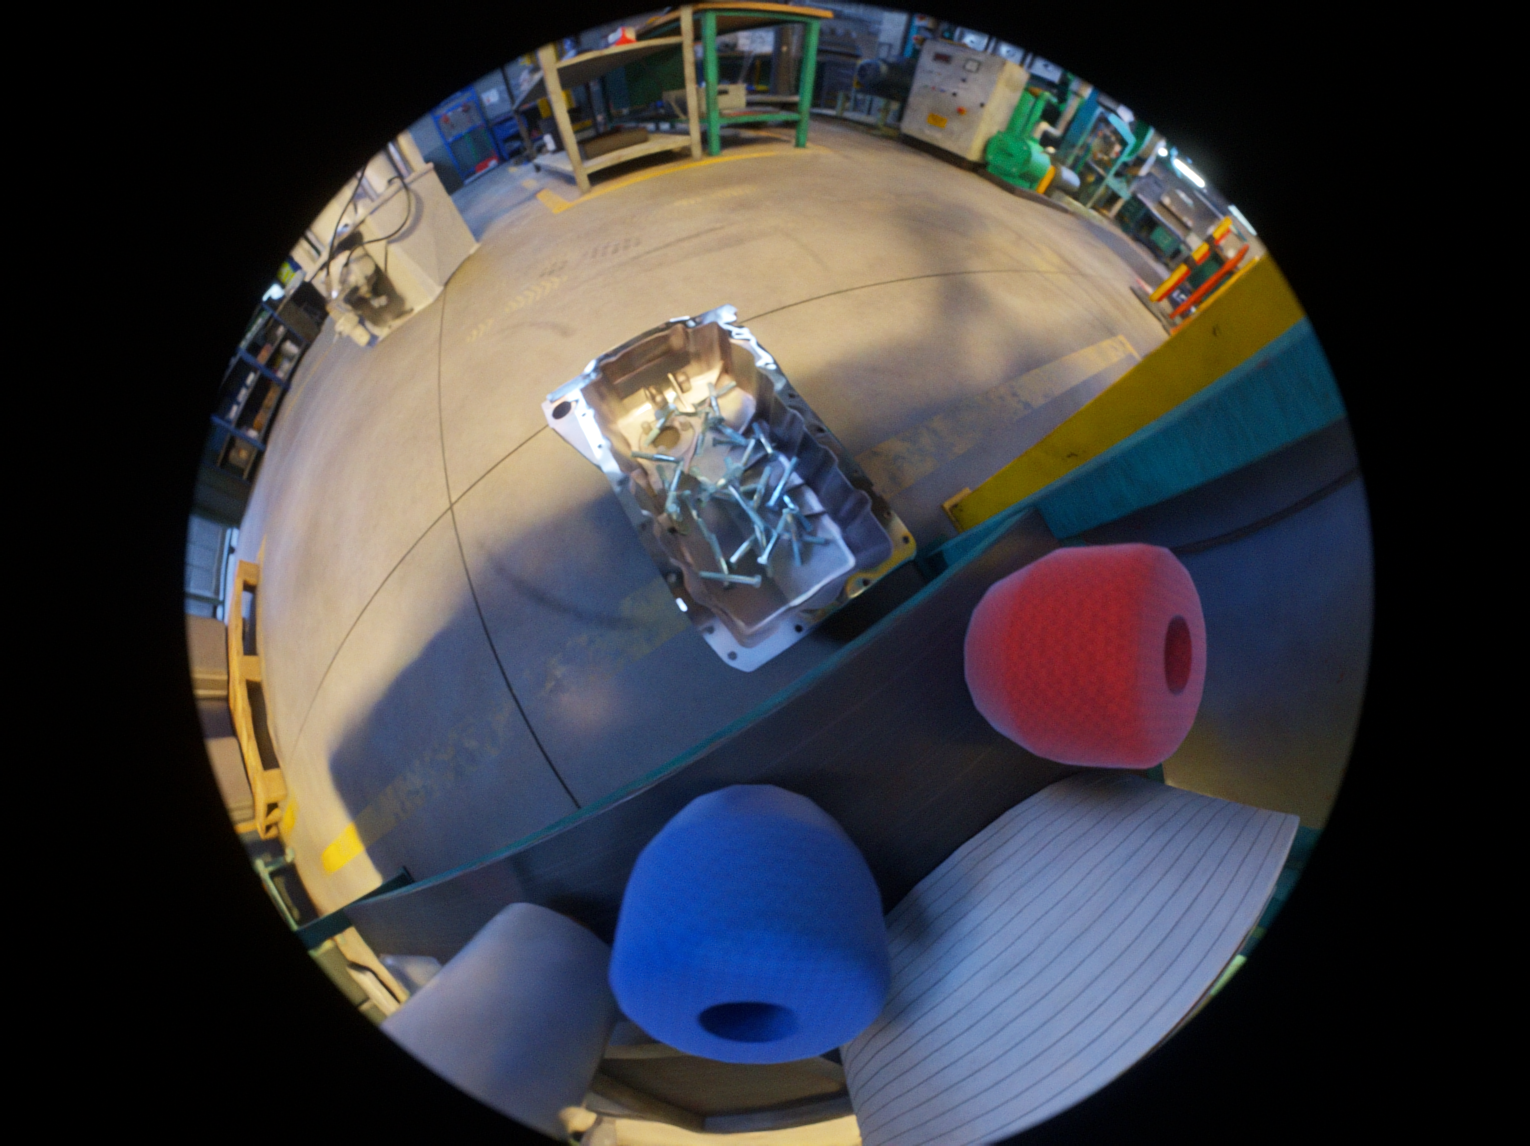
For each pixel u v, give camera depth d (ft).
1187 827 0.209
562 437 1.103
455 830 1.003
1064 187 2.332
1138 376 0.391
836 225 1.784
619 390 1.205
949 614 0.616
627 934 0.223
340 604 1.122
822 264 1.647
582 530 1.286
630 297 1.532
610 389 1.150
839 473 1.036
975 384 1.521
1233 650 0.468
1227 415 0.170
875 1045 0.227
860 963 0.201
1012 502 1.003
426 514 1.259
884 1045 0.217
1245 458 0.167
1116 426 0.518
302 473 1.237
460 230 1.372
